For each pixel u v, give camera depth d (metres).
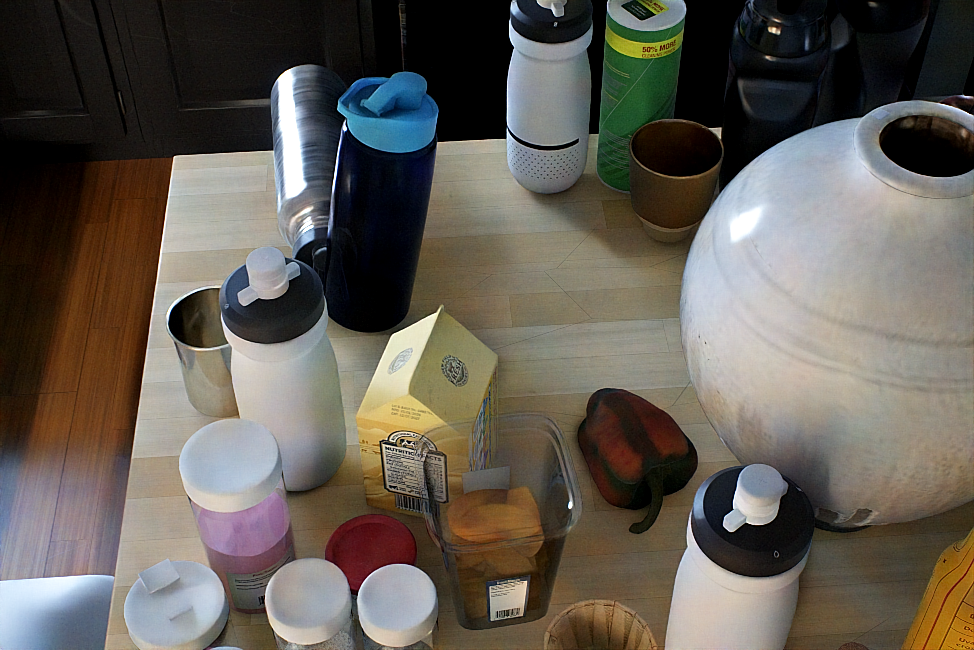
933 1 2.565
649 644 0.860
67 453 2.191
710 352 0.834
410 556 0.896
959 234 0.765
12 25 2.361
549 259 1.167
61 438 2.213
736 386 0.819
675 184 1.107
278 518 0.889
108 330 2.382
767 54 1.050
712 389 0.846
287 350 0.874
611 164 1.211
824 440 0.792
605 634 0.895
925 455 0.780
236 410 1.041
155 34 2.393
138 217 2.590
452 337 0.926
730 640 0.789
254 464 0.834
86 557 2.051
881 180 0.763
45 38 2.386
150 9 2.355
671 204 1.125
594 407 0.981
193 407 1.053
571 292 1.138
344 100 0.958
